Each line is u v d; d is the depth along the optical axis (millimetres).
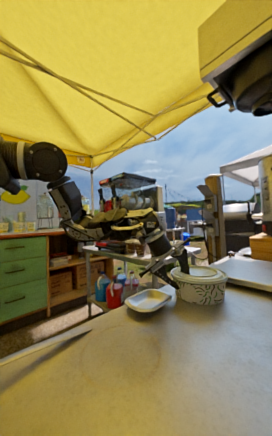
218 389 215
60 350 289
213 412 192
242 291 485
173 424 182
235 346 283
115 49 1336
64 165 457
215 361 255
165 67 1406
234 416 188
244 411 192
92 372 244
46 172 442
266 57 496
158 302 438
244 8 500
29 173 436
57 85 1765
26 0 1195
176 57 1328
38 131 2289
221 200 1244
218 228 1194
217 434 173
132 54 1350
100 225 482
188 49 1272
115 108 1894
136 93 1671
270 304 411
